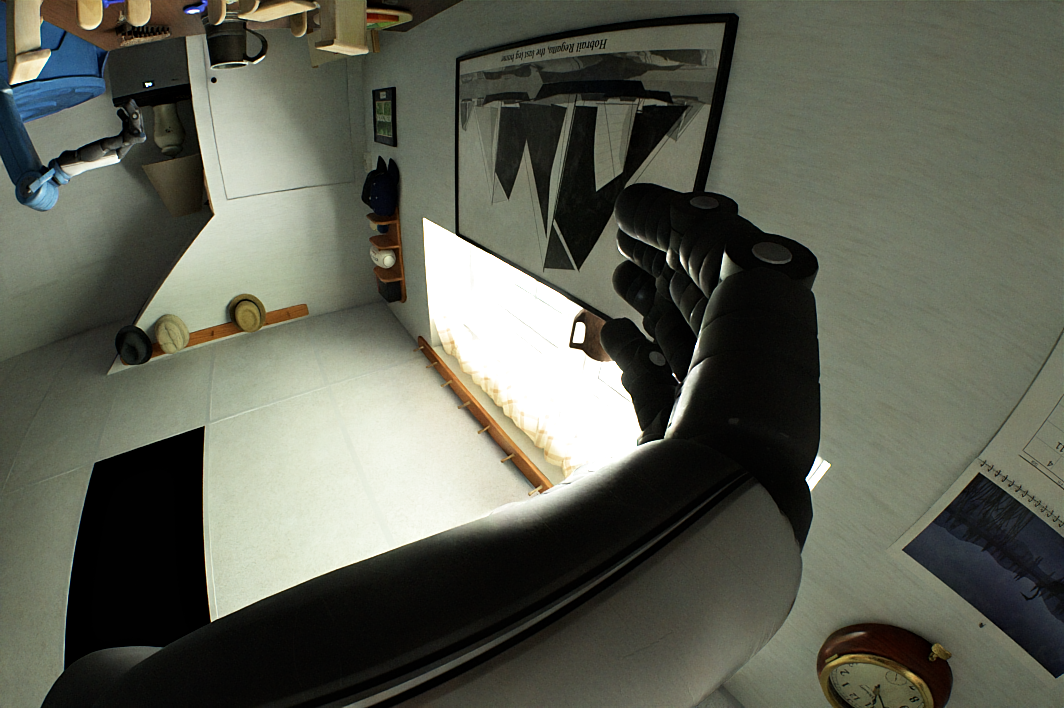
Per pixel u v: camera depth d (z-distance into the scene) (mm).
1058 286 202
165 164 1661
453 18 951
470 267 1832
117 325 2101
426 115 1273
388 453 1450
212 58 554
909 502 397
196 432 1406
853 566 482
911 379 376
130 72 1207
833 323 451
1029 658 211
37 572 695
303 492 1247
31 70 162
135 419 1402
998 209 243
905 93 284
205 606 842
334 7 422
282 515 1155
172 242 2218
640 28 522
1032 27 126
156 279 2250
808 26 339
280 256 2034
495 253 1119
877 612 448
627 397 1222
